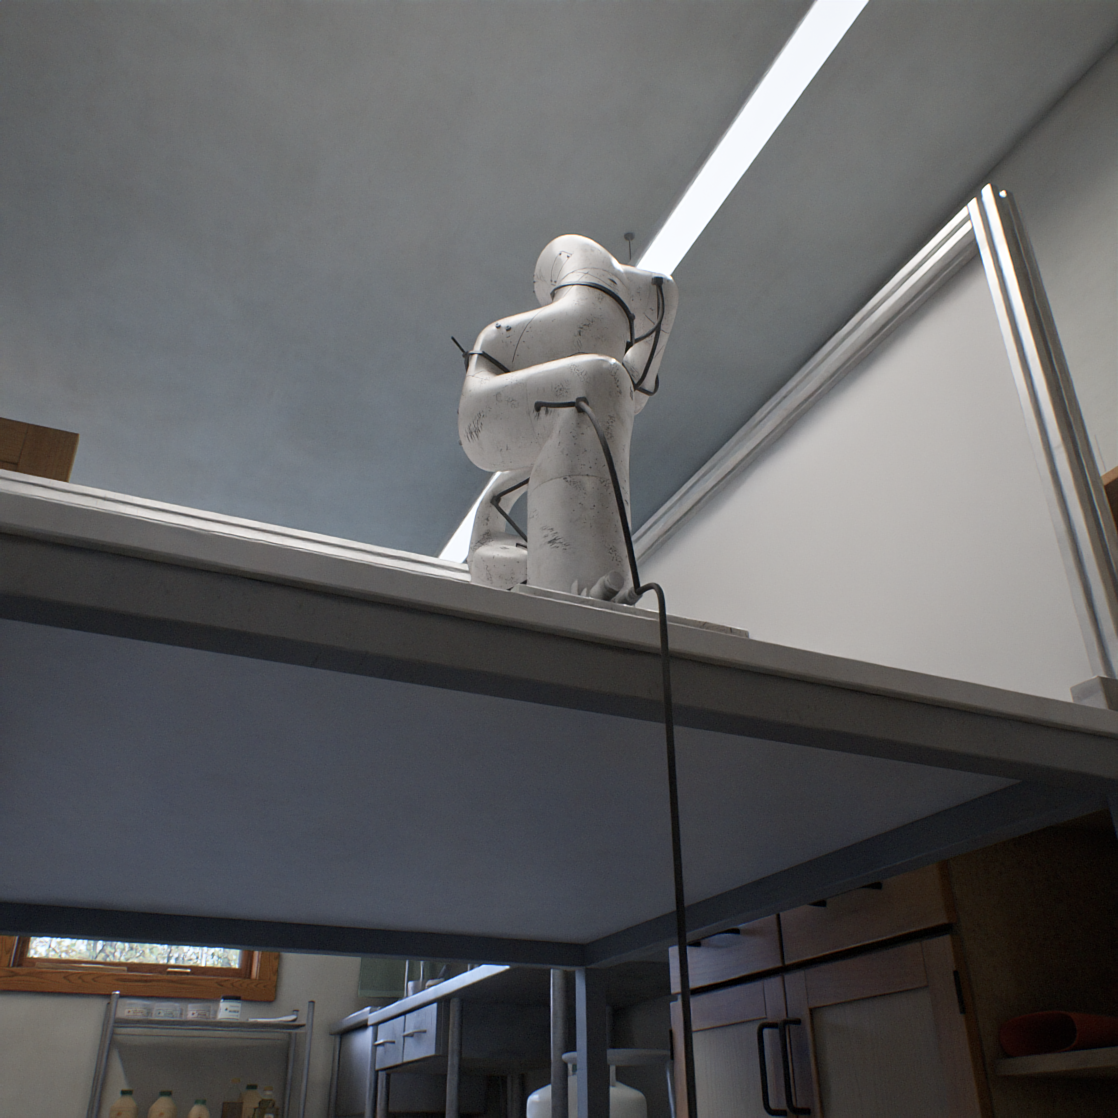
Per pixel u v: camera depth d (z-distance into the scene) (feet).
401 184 8.168
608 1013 10.707
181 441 11.070
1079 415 3.991
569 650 2.637
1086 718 3.259
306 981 14.304
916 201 8.340
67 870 4.753
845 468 5.258
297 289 9.147
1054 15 6.983
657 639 2.722
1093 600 3.649
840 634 5.043
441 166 8.022
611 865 4.736
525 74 7.344
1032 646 3.982
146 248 8.726
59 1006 13.088
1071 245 7.184
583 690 2.611
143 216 8.431
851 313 9.445
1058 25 7.045
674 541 6.760
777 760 3.496
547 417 3.354
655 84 7.418
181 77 7.350
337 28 7.038
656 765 3.533
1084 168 7.203
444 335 9.669
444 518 12.431
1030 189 7.648
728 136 6.970
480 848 4.463
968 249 4.661
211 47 7.153
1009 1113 4.226
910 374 4.939
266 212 8.402
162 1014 12.690
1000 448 4.326
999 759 3.084
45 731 3.219
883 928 4.890
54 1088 12.703
